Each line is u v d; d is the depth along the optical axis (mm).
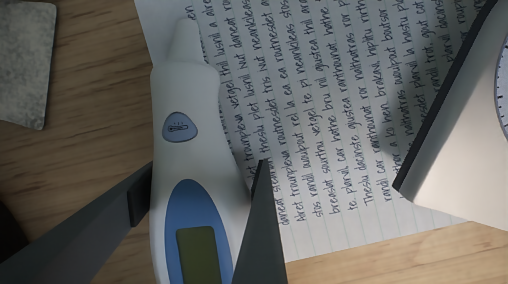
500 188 143
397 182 152
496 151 140
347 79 179
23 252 104
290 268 191
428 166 141
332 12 175
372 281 191
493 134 139
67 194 187
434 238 188
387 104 180
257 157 183
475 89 136
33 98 178
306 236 188
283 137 182
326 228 187
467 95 136
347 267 190
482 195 143
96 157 185
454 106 138
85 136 183
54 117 182
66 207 188
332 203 186
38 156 185
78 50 179
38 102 179
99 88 181
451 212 144
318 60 178
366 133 182
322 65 178
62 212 188
